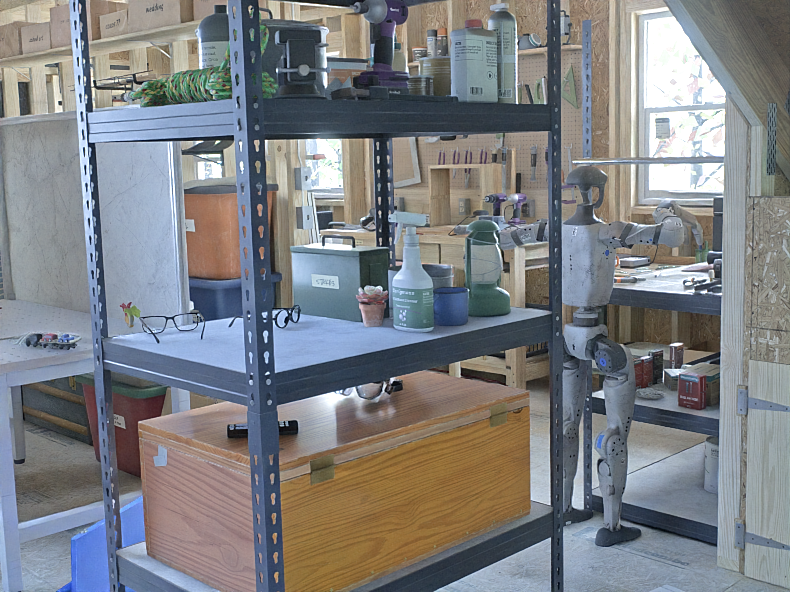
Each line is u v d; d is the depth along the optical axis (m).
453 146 6.597
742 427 3.260
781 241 3.085
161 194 3.685
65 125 4.143
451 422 2.275
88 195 2.212
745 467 3.256
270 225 5.033
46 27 5.658
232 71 1.792
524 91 6.140
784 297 3.099
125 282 3.943
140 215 3.806
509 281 5.610
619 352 3.497
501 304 2.440
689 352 5.129
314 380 1.942
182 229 3.600
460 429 2.298
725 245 3.229
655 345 5.501
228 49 1.846
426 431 2.220
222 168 5.086
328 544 2.043
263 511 1.880
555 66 2.381
